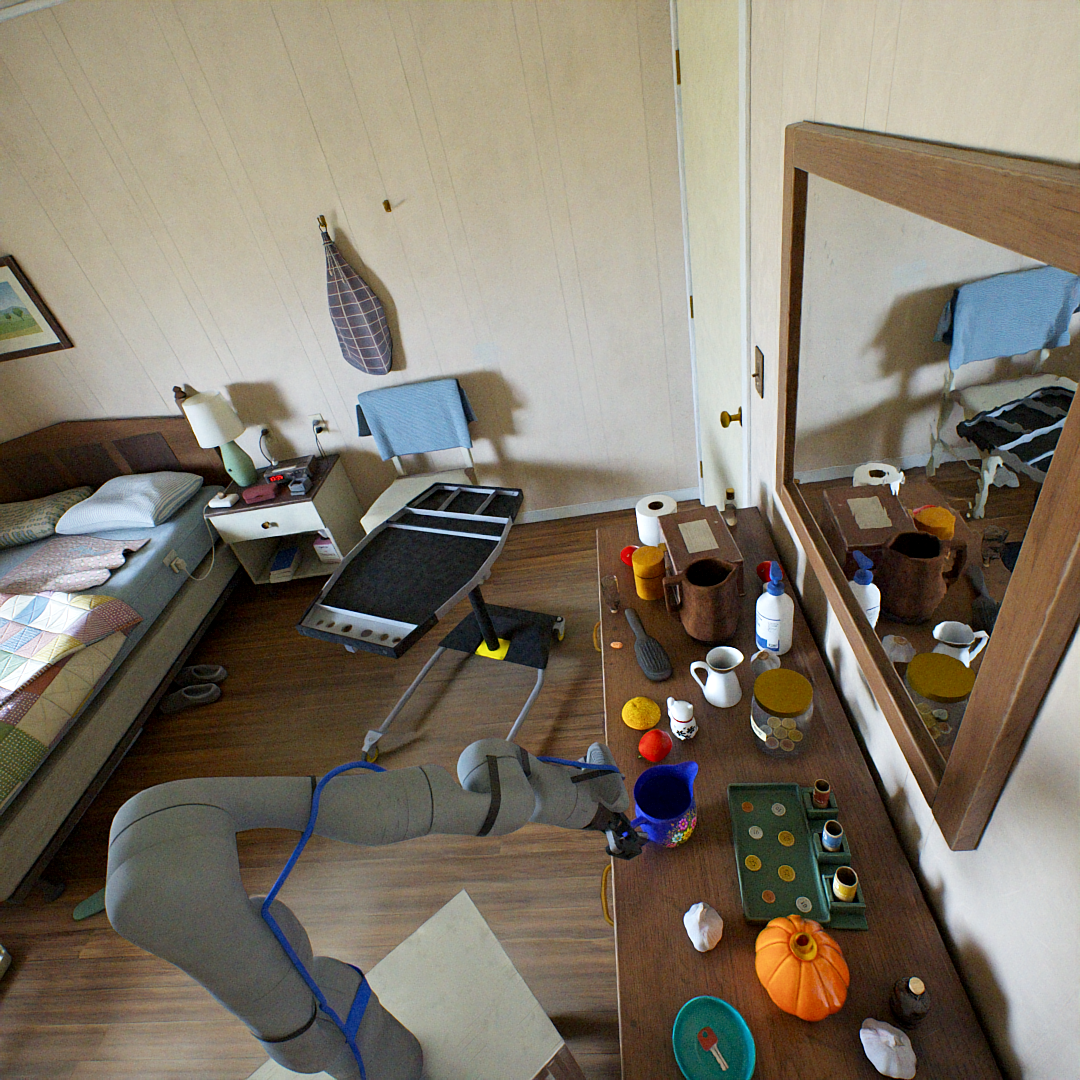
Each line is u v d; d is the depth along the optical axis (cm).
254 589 336.9
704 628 129.9
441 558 198.6
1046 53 46.9
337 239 252.0
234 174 239.2
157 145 234.5
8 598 248.4
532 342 275.2
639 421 296.7
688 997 85.2
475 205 242.5
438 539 207.8
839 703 117.1
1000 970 73.0
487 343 276.2
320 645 288.0
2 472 322.8
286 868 54.3
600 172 234.0
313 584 329.3
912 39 64.8
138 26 213.5
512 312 267.4
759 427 161.8
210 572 296.9
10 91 226.5
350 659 276.2
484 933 106.5
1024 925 66.4
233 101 225.1
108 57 219.1
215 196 244.2
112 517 283.9
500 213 243.9
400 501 286.5
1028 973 67.0
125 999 178.8
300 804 57.0
